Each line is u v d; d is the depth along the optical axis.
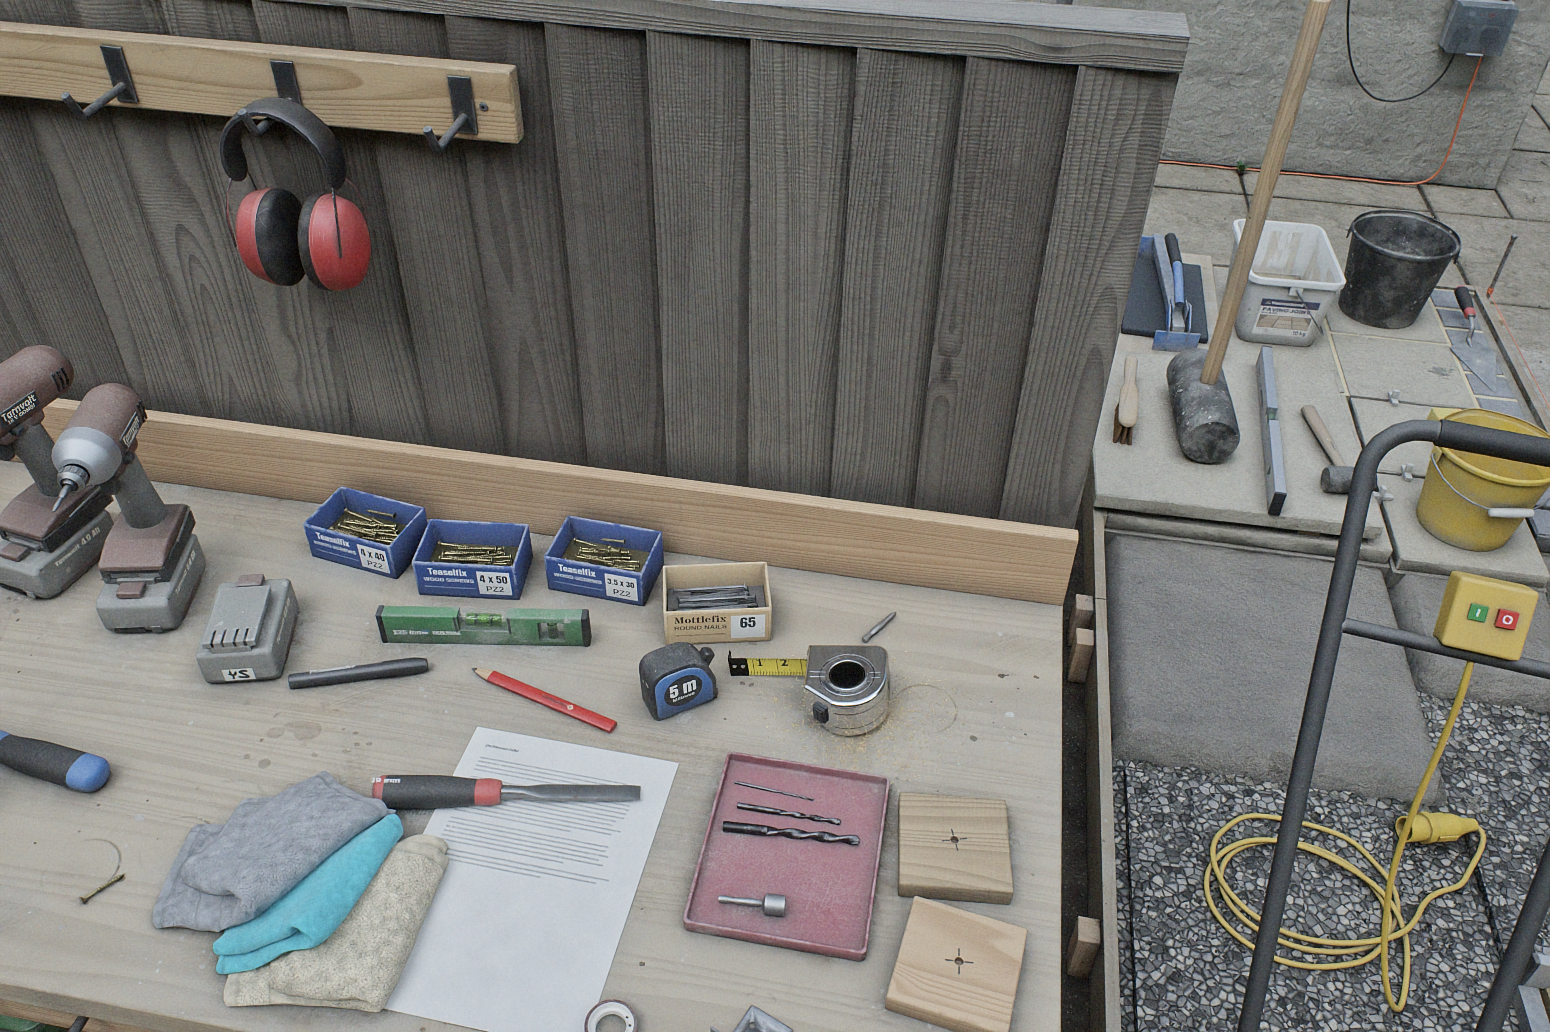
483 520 1.468
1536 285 3.759
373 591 1.387
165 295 1.399
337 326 1.372
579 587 1.378
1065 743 2.366
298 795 1.130
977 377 1.264
